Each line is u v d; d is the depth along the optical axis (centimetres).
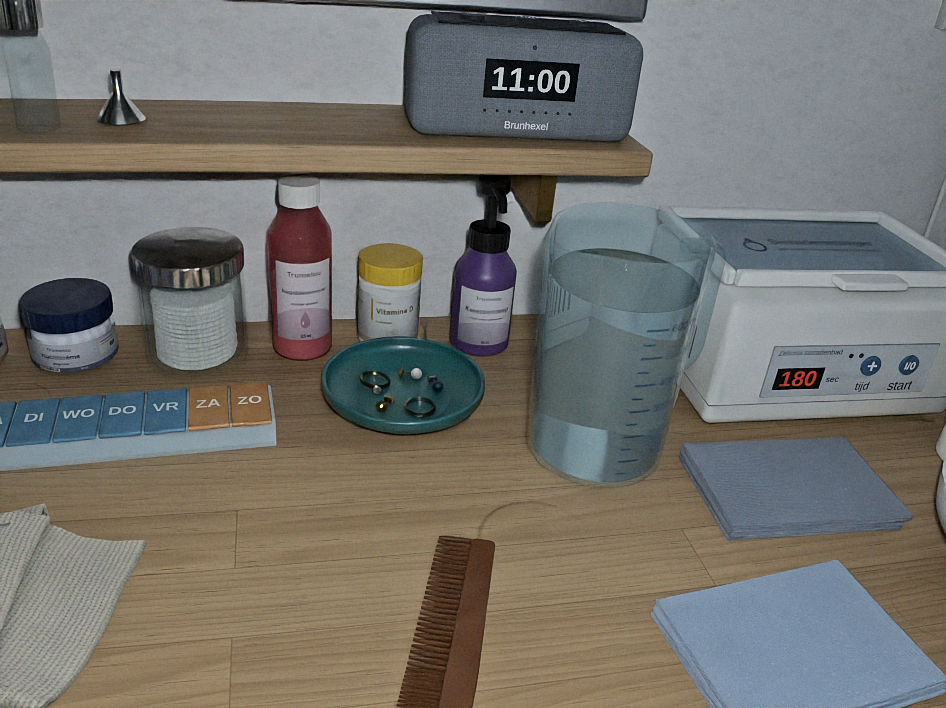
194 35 54.2
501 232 58.1
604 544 45.2
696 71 62.9
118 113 49.1
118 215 59.3
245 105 55.7
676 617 39.3
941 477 44.7
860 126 68.3
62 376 55.0
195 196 59.8
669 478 50.8
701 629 38.7
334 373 56.1
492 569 42.9
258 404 50.1
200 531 43.4
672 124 64.7
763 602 40.5
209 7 53.5
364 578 41.6
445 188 63.5
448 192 63.8
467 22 49.3
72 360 54.3
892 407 57.6
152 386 54.9
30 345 54.4
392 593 40.8
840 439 53.7
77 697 34.0
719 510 47.1
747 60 63.2
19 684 32.9
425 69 49.7
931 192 73.3
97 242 59.9
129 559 40.8
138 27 53.2
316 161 49.3
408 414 53.9
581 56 50.7
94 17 52.3
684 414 57.3
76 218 58.7
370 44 56.9
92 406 48.4
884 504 48.0
